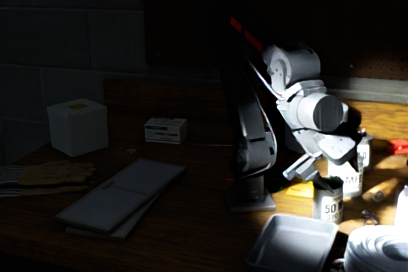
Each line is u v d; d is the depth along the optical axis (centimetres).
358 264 96.5
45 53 206.8
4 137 225.2
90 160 155.8
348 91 165.8
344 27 159.0
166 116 187.6
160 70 189.1
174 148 161.3
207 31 126.8
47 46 205.6
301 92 102.1
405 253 102.6
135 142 166.9
